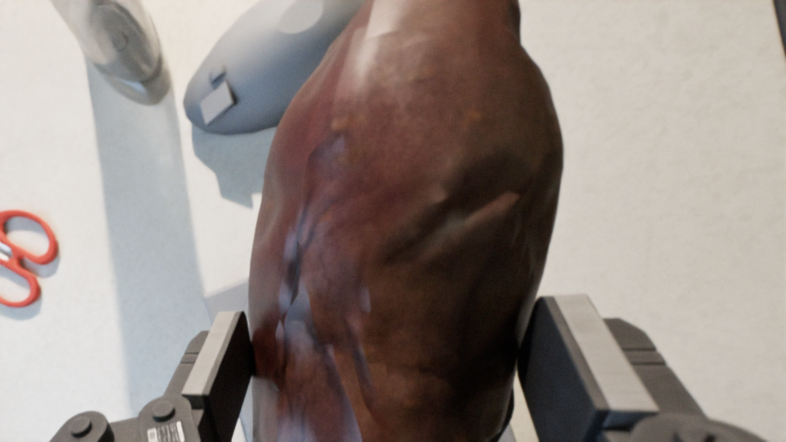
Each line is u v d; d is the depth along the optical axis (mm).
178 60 283
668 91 218
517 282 94
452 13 81
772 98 209
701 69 215
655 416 66
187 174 287
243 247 279
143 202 297
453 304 91
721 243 216
